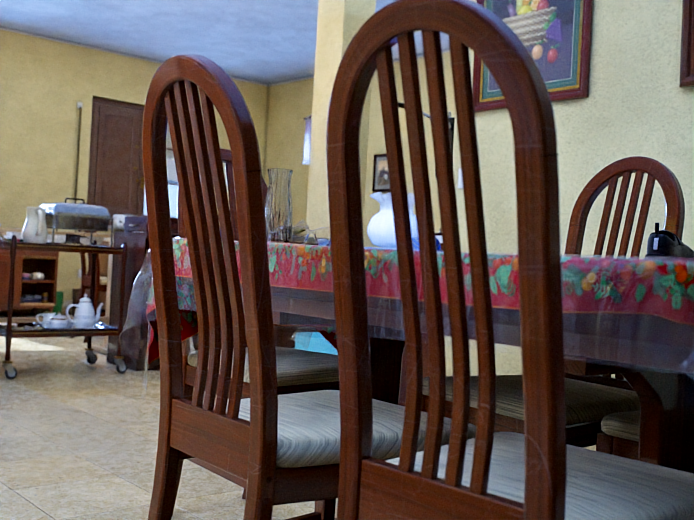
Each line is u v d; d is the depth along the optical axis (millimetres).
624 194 2120
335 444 1276
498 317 1245
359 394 1073
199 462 2192
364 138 6197
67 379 4542
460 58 891
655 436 1392
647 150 2869
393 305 1333
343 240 1054
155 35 7917
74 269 8478
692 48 2725
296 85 9526
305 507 2494
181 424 1403
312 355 2252
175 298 1428
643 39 2898
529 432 880
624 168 2132
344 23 6024
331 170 1055
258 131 9866
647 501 1018
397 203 1001
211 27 7517
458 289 958
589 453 1254
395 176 995
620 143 2954
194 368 2237
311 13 6903
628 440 1601
